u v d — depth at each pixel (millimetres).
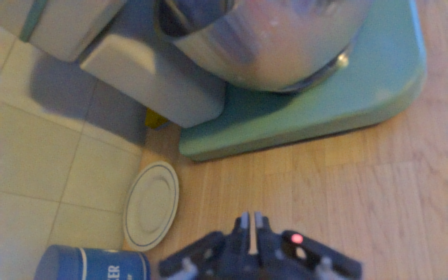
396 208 233
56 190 453
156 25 246
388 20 248
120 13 250
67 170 472
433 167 224
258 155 363
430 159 227
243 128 339
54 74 475
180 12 287
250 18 168
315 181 293
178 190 435
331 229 266
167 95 335
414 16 233
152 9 285
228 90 386
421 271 209
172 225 447
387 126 259
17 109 422
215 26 176
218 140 366
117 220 538
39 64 456
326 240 266
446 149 222
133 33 260
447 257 201
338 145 288
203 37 189
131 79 309
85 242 481
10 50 424
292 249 173
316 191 289
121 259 420
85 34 246
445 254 202
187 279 148
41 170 438
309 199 292
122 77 307
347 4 180
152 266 450
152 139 595
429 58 252
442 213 211
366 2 196
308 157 309
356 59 258
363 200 254
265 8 162
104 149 534
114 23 246
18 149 416
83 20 229
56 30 244
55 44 263
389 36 242
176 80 310
